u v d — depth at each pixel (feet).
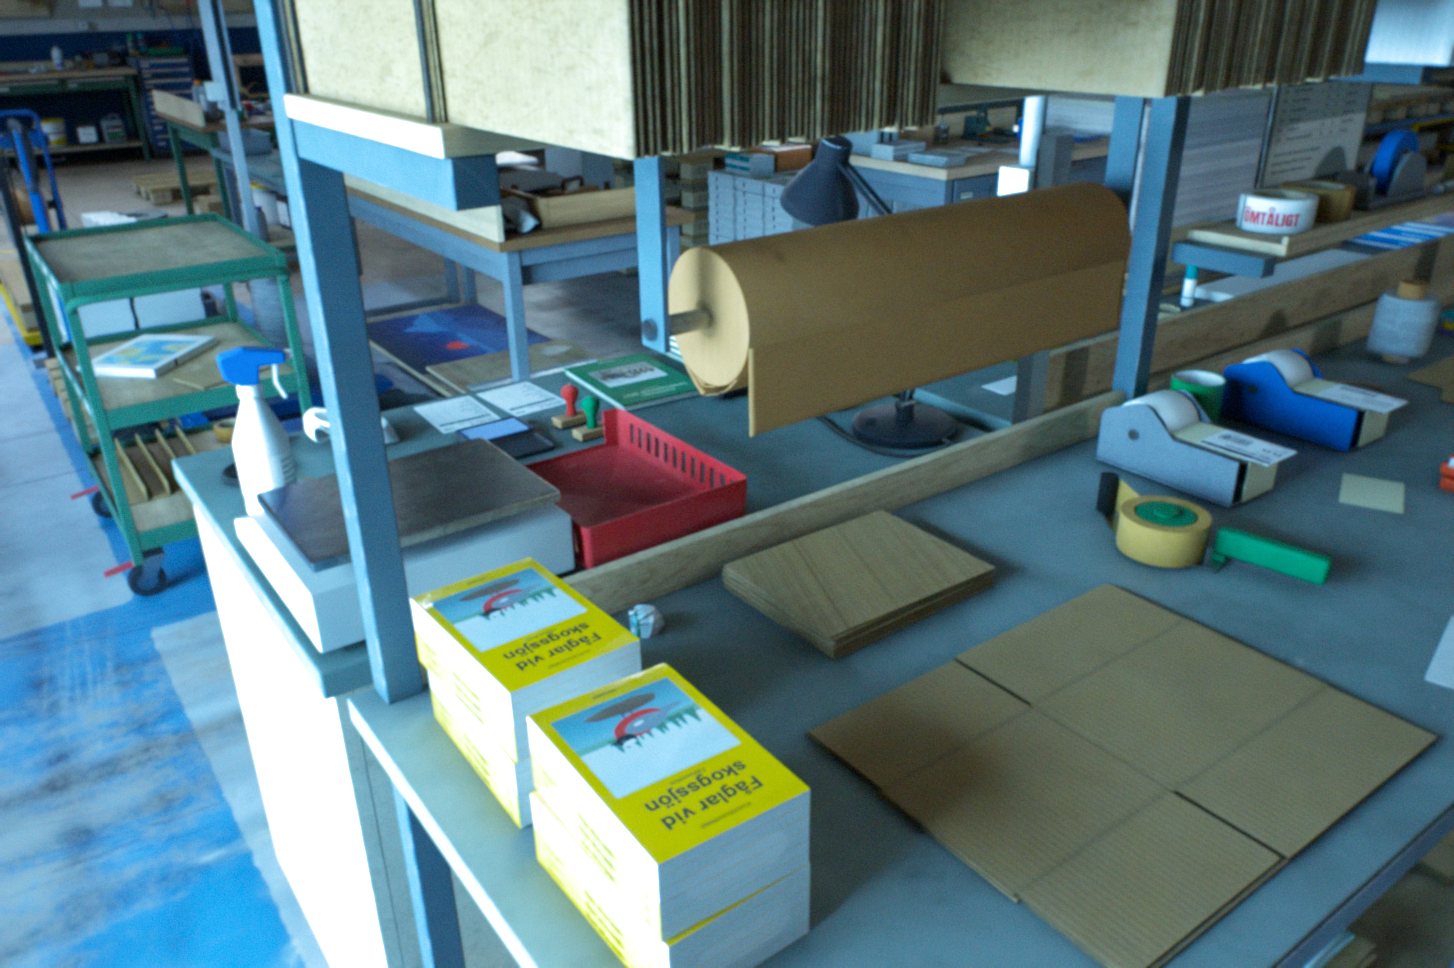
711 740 2.773
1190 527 4.436
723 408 6.269
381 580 3.551
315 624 3.899
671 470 5.392
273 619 4.379
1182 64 2.440
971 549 4.669
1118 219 4.414
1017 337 4.240
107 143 36.414
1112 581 4.402
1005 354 4.230
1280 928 2.788
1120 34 2.468
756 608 4.255
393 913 4.464
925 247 3.850
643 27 1.640
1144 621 4.080
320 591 3.875
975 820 3.129
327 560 3.861
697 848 2.436
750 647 4.008
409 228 13.442
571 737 2.794
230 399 9.972
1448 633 4.008
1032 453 5.511
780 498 5.162
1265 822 3.103
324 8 2.647
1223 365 6.339
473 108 2.112
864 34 1.889
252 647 5.328
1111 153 4.650
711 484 5.319
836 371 3.726
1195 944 2.746
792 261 3.555
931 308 3.904
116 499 9.674
